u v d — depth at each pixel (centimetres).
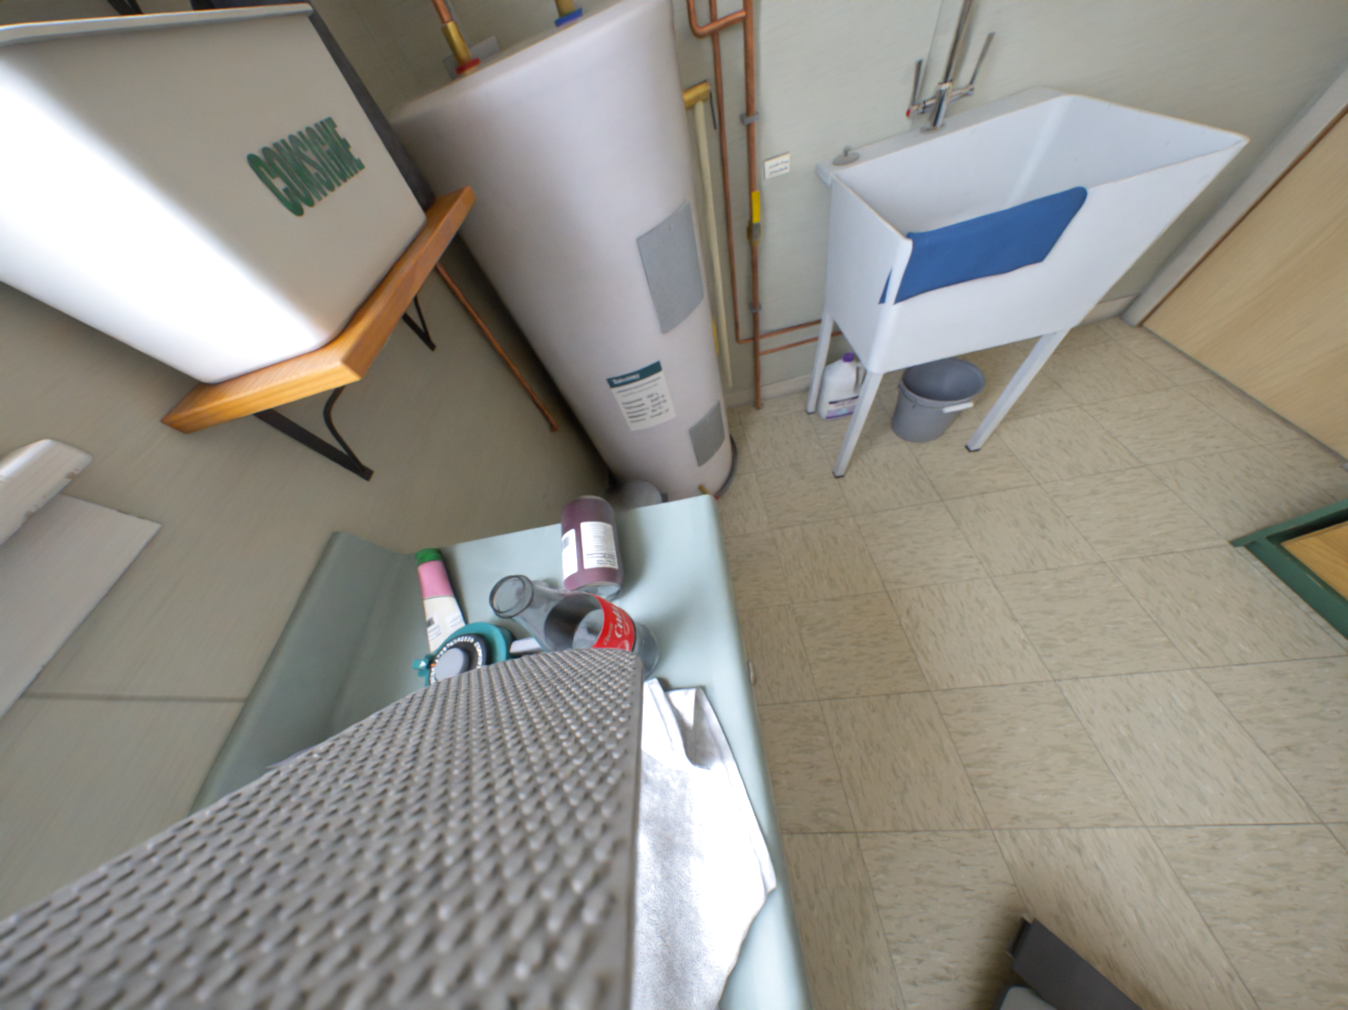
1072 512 112.4
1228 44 85.6
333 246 32.6
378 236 38.0
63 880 24.5
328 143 33.7
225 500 36.2
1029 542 111.1
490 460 80.3
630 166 58.8
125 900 5.2
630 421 102.7
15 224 22.1
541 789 6.5
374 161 39.2
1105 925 71.6
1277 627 87.5
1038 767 85.4
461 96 48.6
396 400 58.9
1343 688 79.8
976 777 87.1
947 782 88.0
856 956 77.5
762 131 92.8
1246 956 66.0
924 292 73.8
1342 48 87.4
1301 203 99.5
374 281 36.6
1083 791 81.6
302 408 44.9
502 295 79.0
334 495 46.5
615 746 7.7
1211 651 88.2
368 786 7.4
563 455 119.7
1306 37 85.5
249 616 36.3
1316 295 100.1
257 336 29.7
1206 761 79.3
